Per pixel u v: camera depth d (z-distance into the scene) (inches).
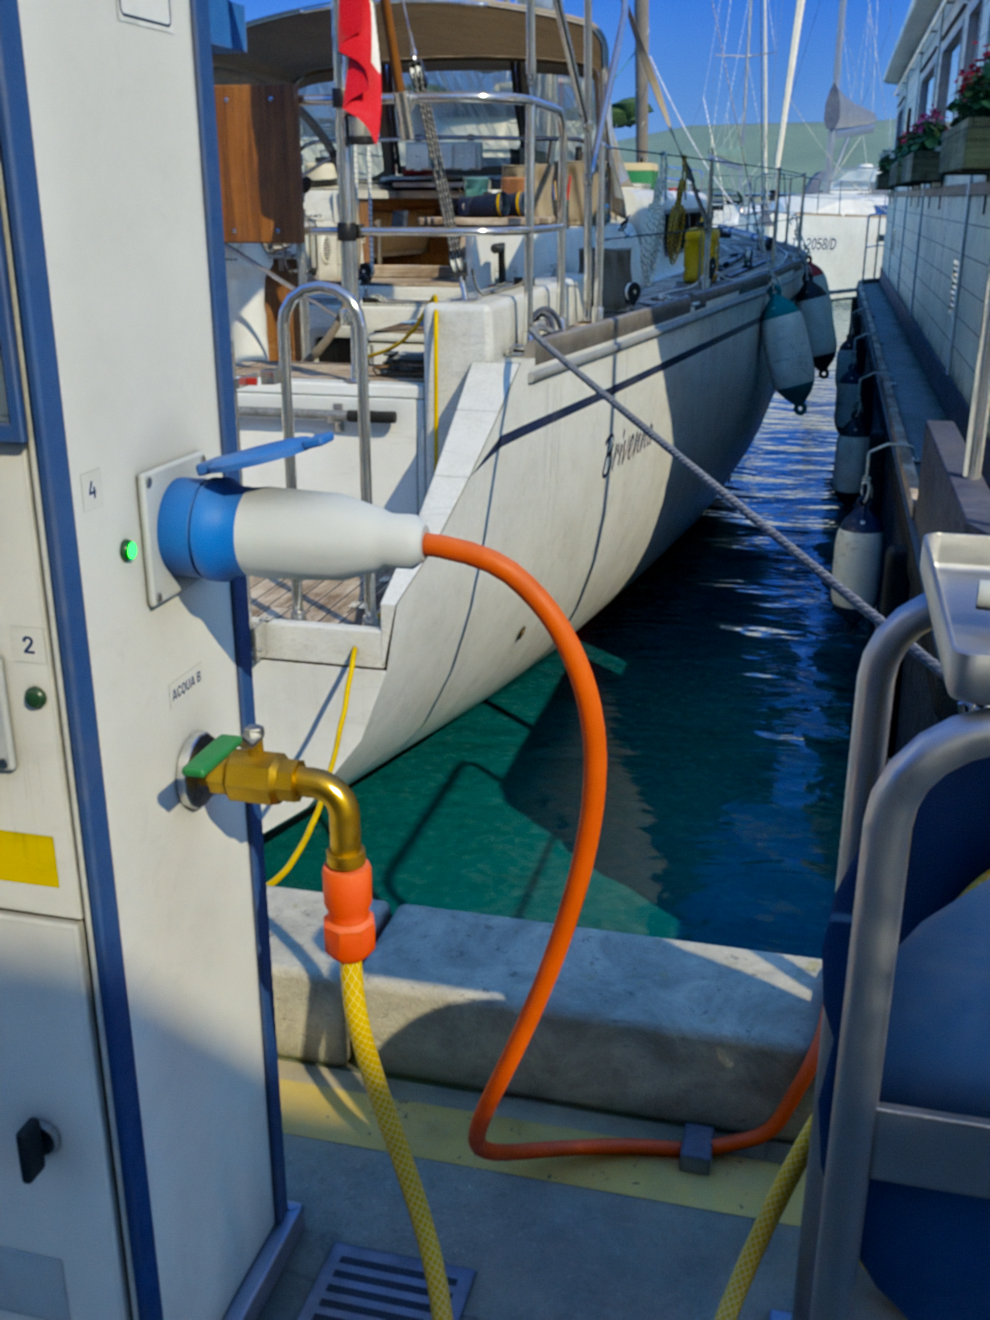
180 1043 37.38
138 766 33.60
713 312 205.64
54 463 28.47
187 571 33.62
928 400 242.19
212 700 37.55
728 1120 52.01
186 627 35.58
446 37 261.58
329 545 32.16
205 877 38.08
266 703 113.36
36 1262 36.70
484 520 123.89
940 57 319.01
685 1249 46.59
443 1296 40.26
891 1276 31.33
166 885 35.70
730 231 452.09
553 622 32.47
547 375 133.61
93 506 30.42
